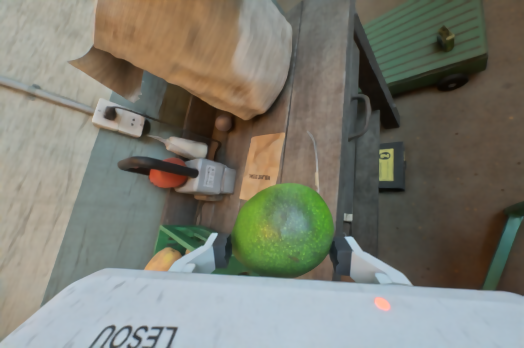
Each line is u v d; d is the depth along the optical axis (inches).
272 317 2.53
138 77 21.21
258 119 21.90
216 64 14.50
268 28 16.23
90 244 20.12
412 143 36.99
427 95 37.08
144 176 23.97
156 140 25.13
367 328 2.33
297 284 3.04
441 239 31.00
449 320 2.37
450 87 33.88
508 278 25.54
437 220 31.87
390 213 36.87
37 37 17.99
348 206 16.51
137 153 23.52
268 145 19.07
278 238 3.83
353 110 18.39
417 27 35.63
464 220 29.67
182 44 12.66
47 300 17.83
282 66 17.98
